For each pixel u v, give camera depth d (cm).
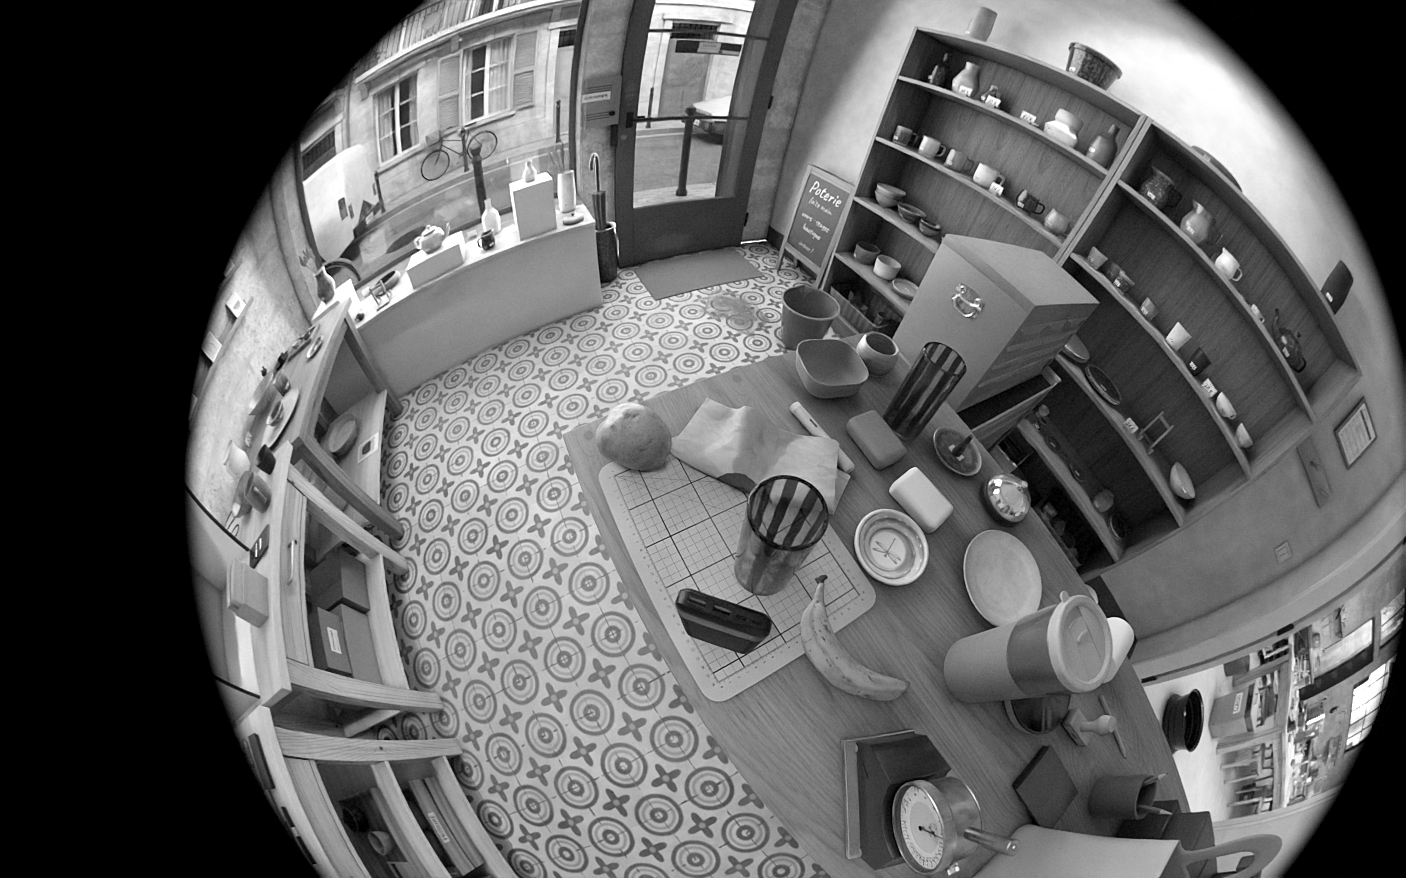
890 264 178.1
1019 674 28.0
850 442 52.9
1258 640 66.6
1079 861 17.9
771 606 39.2
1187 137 36.5
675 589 37.6
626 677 106.3
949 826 17.9
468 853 43.0
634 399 159.3
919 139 128.5
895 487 48.1
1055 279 78.8
